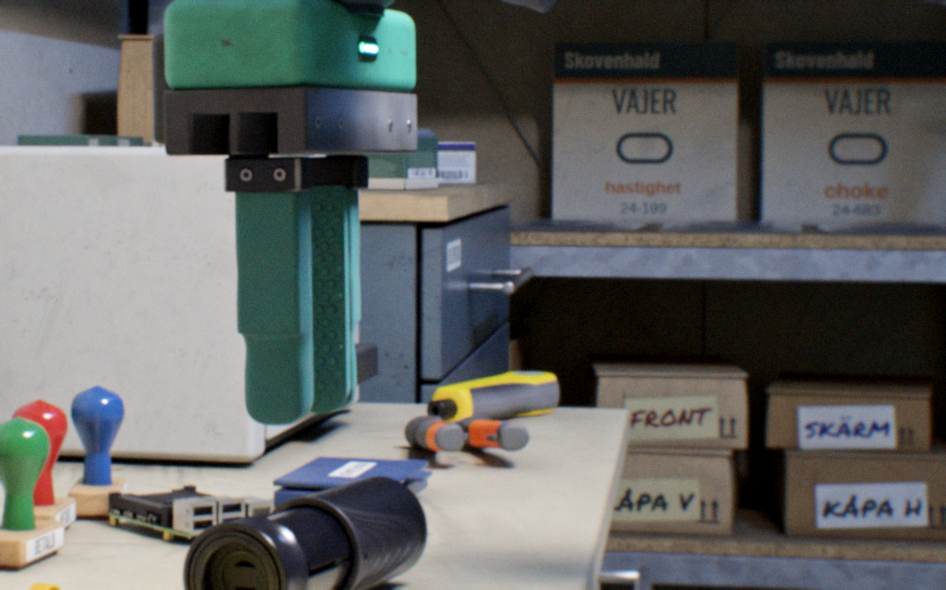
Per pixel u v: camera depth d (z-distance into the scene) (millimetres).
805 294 3169
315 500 1064
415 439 1630
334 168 771
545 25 3226
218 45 704
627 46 3099
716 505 2785
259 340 733
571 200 3119
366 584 1077
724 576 2742
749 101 3176
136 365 1542
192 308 1532
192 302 1532
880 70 3043
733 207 3079
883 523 2763
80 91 2666
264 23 699
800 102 3061
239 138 704
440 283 1992
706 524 2789
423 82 3260
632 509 2809
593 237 2763
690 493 2792
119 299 1544
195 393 1533
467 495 1422
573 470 1534
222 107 705
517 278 2293
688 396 2816
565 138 3118
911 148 3039
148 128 2533
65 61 2601
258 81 701
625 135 3103
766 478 3185
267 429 1560
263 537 993
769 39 3169
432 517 1337
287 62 696
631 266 2753
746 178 3180
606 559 2767
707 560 2745
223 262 1526
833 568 2718
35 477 1183
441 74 3255
